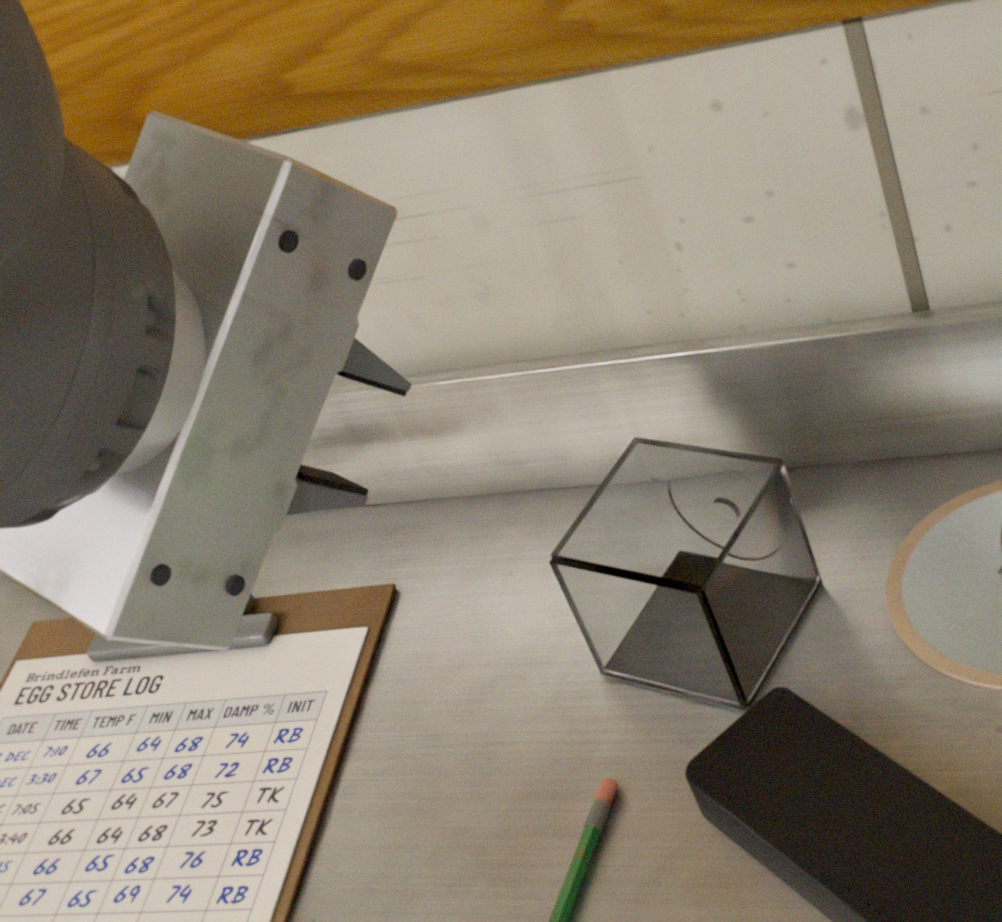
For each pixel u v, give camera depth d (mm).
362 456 882
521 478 864
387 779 752
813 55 677
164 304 389
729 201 736
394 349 848
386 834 728
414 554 865
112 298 370
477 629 806
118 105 765
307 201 433
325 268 447
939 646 698
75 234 362
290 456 462
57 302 355
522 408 829
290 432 458
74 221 363
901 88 677
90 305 363
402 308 827
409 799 739
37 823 803
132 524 432
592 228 764
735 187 730
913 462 788
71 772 823
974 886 581
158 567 435
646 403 807
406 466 879
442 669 794
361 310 834
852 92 684
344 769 766
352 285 457
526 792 718
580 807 702
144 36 735
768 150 713
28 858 787
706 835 669
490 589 824
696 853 664
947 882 586
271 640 845
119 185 393
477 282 803
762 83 691
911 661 699
